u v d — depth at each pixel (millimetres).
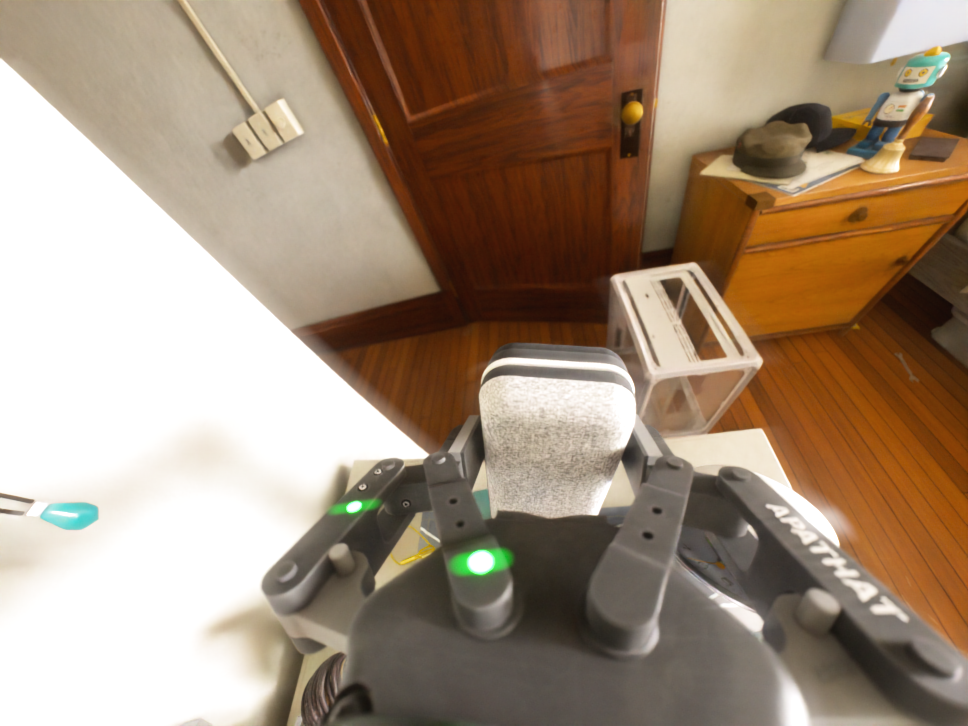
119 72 791
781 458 877
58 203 153
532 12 625
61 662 130
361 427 445
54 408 146
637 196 914
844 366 968
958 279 760
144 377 192
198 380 230
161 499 191
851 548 684
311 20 709
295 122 927
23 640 120
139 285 194
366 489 93
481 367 1539
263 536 264
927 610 563
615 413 97
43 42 717
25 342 137
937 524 641
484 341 1644
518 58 712
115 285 180
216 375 246
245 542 246
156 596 177
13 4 647
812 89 753
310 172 1084
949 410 771
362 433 445
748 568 68
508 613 50
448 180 1080
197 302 235
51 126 150
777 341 1118
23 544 127
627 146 802
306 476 329
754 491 71
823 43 669
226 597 220
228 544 231
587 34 631
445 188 1114
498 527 74
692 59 744
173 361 213
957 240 755
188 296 228
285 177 1097
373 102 891
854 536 696
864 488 748
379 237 1330
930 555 614
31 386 138
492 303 1583
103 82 809
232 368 261
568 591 55
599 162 877
